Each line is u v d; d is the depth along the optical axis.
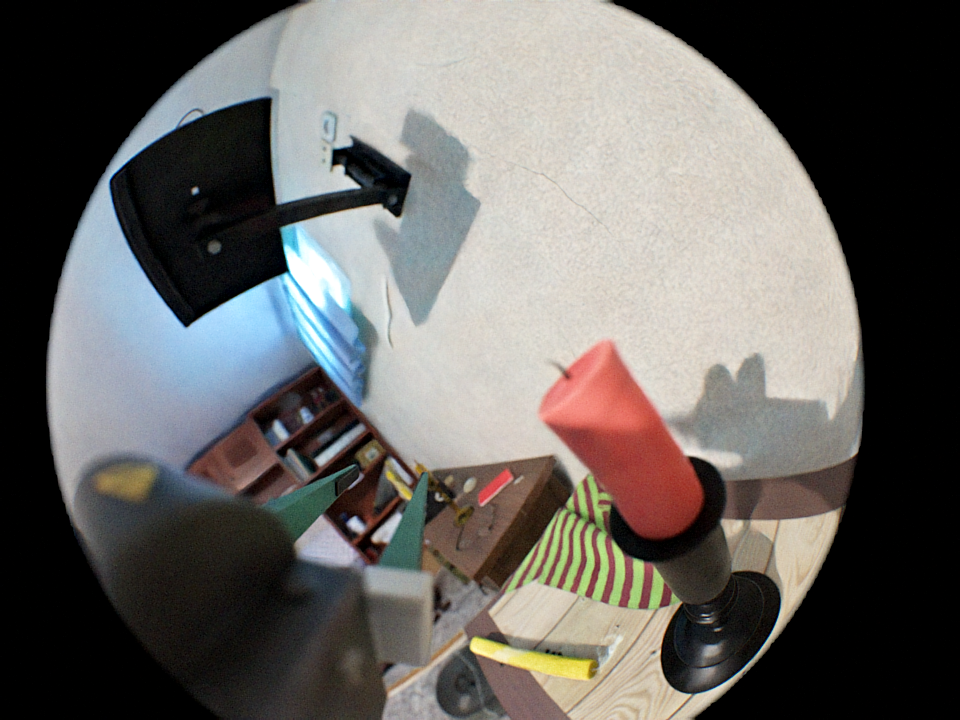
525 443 0.659
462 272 0.454
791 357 0.119
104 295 0.299
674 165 0.130
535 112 0.176
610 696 0.089
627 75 0.088
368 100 0.264
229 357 1.266
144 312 0.559
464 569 0.427
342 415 2.458
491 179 0.266
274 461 1.780
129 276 0.394
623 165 0.165
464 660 0.704
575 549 0.305
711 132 0.075
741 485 0.165
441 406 0.891
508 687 0.168
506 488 0.604
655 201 0.167
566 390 0.065
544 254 0.289
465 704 0.471
